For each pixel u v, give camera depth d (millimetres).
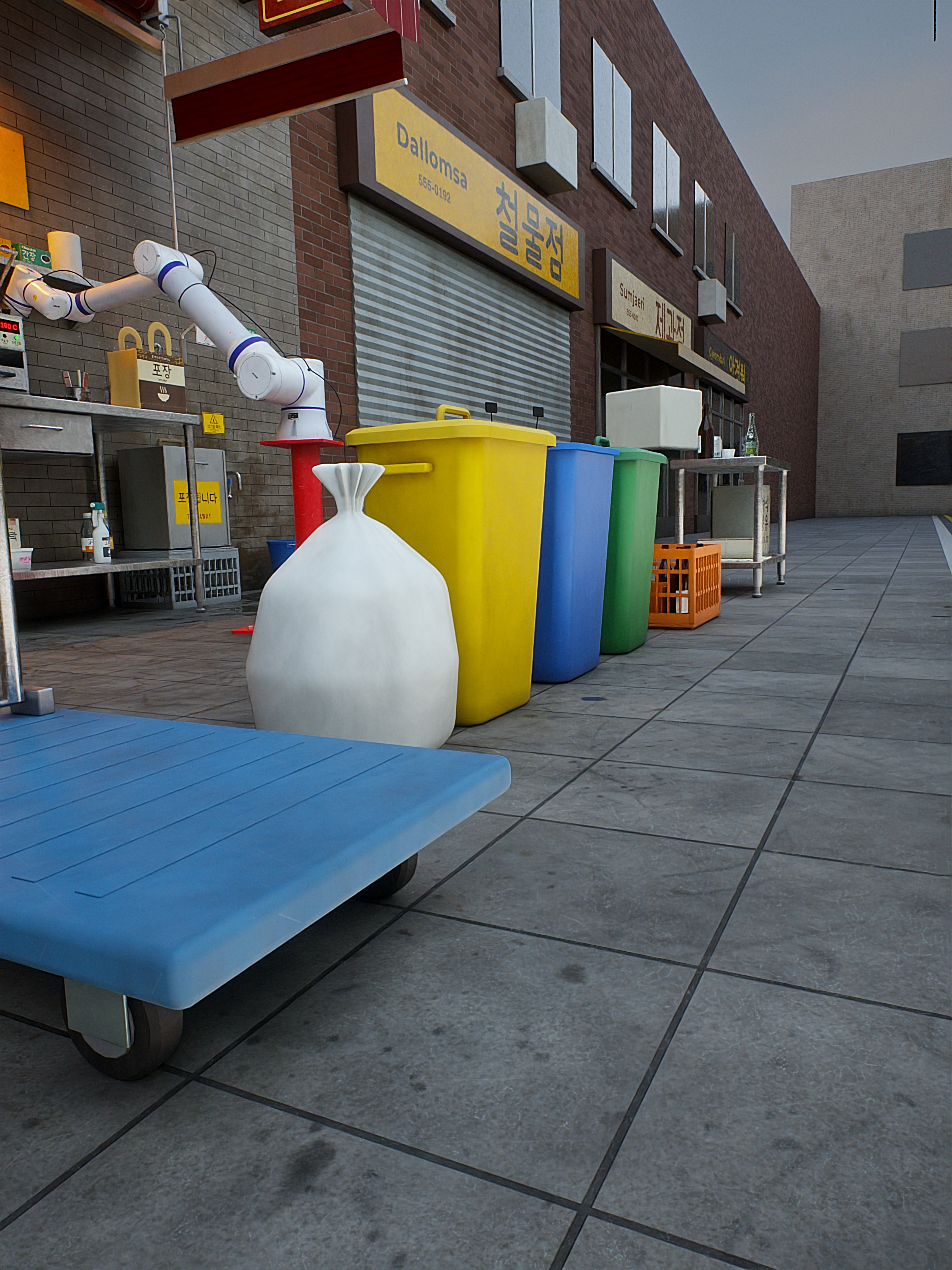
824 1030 684
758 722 1669
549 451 1975
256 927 574
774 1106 598
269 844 689
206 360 4734
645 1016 709
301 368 3094
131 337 4286
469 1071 644
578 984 759
